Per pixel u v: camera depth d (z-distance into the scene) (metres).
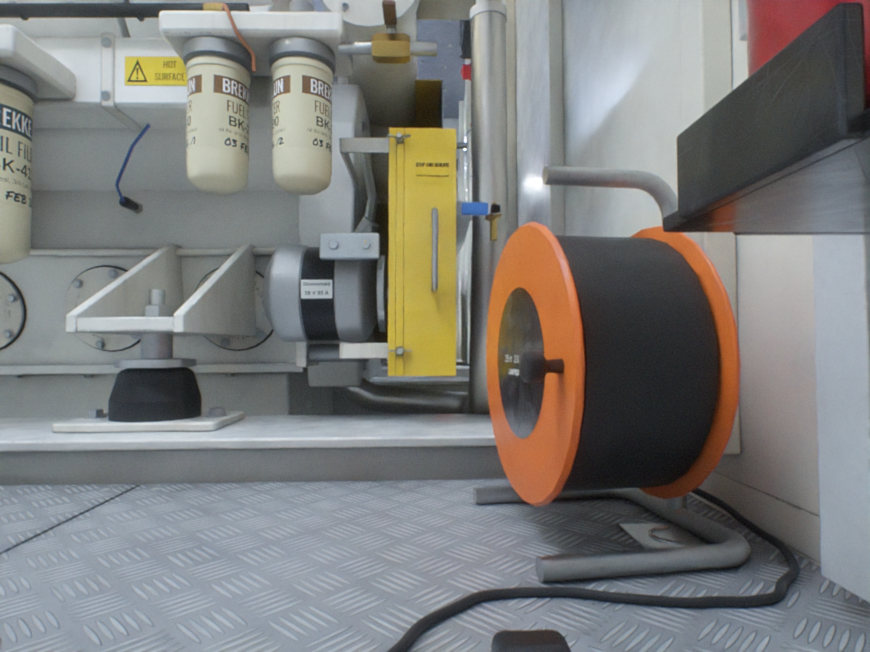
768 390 0.539
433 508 0.639
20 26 0.980
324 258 0.870
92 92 0.936
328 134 0.854
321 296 0.898
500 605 0.400
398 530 0.564
